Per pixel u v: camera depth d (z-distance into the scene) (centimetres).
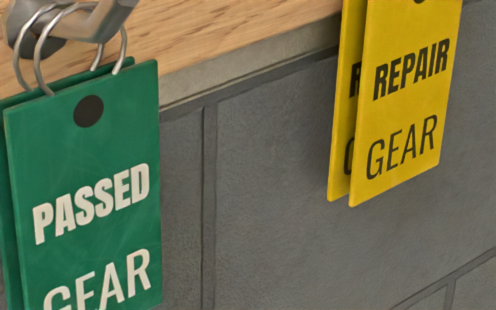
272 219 54.4
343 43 46.1
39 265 38.0
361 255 61.5
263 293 56.8
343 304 62.5
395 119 48.5
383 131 48.3
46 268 38.3
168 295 51.6
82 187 37.7
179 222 49.8
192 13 41.6
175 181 48.4
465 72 60.3
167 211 49.0
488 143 65.4
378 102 47.1
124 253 40.6
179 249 50.7
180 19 41.3
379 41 45.2
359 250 61.1
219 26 42.9
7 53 36.8
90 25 33.2
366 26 44.6
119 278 41.0
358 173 48.5
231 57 47.3
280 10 44.8
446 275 69.3
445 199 65.0
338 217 58.3
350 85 47.5
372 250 62.0
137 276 41.7
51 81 38.5
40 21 35.8
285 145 52.5
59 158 36.4
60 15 33.9
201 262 52.2
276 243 55.6
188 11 41.4
